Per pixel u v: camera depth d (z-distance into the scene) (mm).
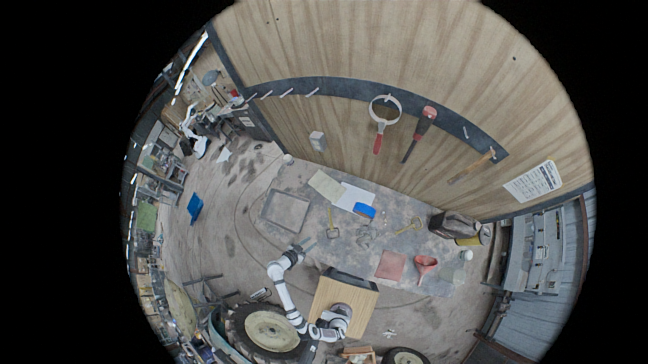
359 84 283
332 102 380
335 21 95
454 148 364
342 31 125
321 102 389
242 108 1166
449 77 165
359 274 748
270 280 1502
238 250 1579
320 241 793
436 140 377
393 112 349
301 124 544
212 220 1676
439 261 762
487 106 167
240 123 1535
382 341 1299
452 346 1154
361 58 200
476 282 1477
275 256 1592
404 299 1476
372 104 346
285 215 825
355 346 1275
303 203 845
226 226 1663
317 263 1592
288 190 870
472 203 594
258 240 1636
